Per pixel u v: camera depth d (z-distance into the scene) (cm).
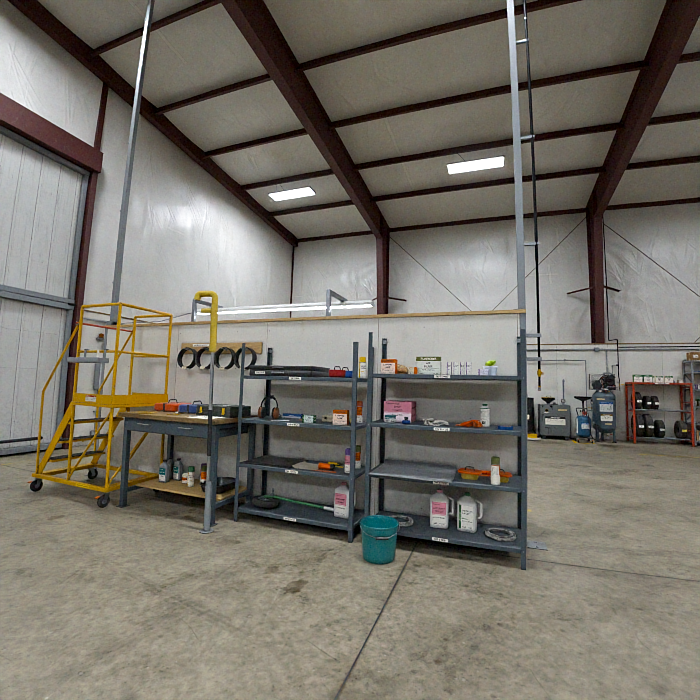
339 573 252.5
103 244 718.8
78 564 246.7
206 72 710.4
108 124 722.6
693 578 244.9
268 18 598.0
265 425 390.9
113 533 301.0
